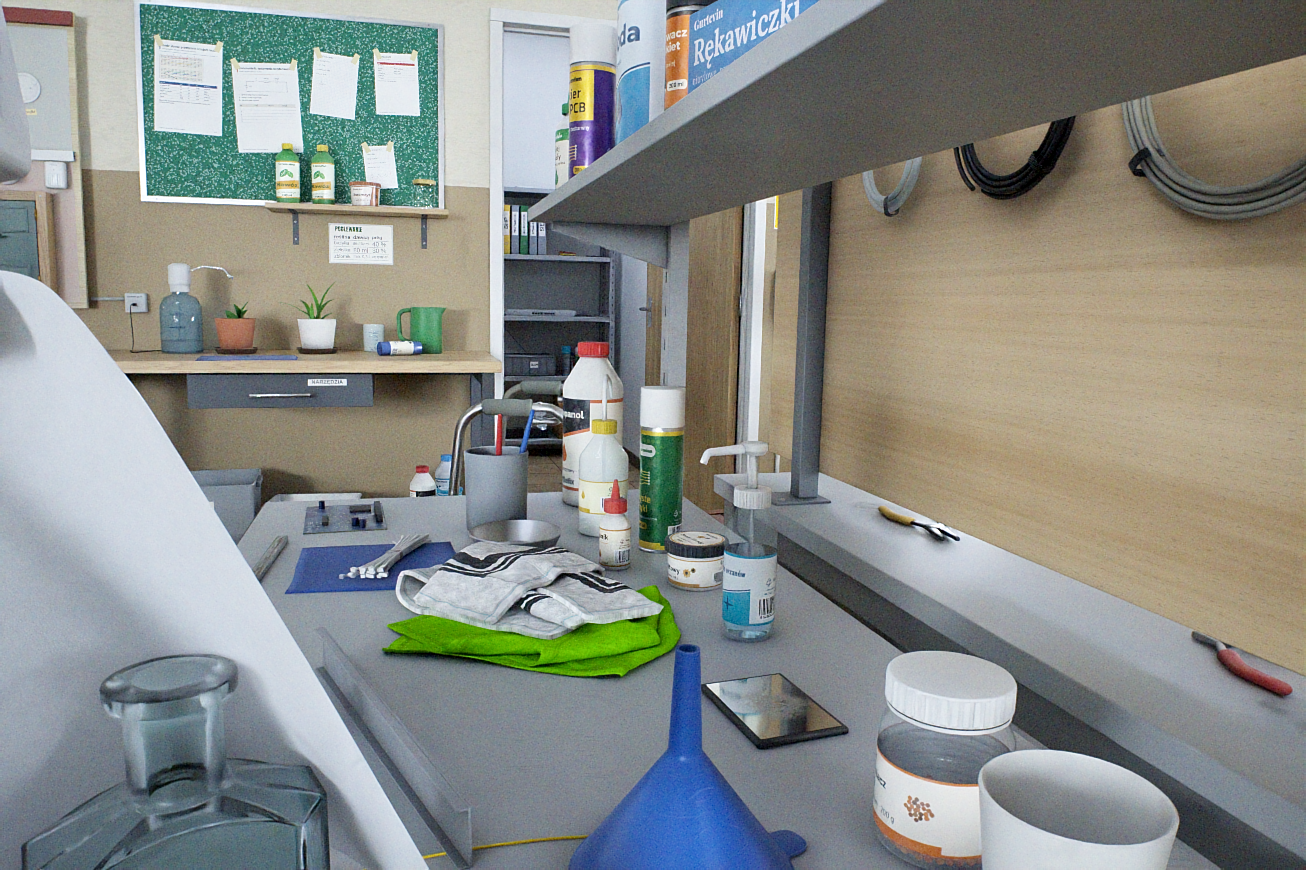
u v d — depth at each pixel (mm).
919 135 586
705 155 688
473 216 3306
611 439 1123
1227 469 626
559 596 802
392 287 3263
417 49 3161
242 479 3123
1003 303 864
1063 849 330
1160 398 683
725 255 3784
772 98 493
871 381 1115
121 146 2961
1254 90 597
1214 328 634
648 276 4622
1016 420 848
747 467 3732
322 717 214
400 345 2980
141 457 207
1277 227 584
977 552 1011
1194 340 651
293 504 1257
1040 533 818
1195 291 649
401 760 545
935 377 979
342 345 3243
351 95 3123
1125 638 749
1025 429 836
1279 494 587
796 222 1319
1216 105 627
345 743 205
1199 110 641
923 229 996
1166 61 395
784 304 1367
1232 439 622
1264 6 319
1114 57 392
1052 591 874
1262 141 593
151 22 2923
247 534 1093
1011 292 852
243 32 3003
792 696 661
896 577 911
